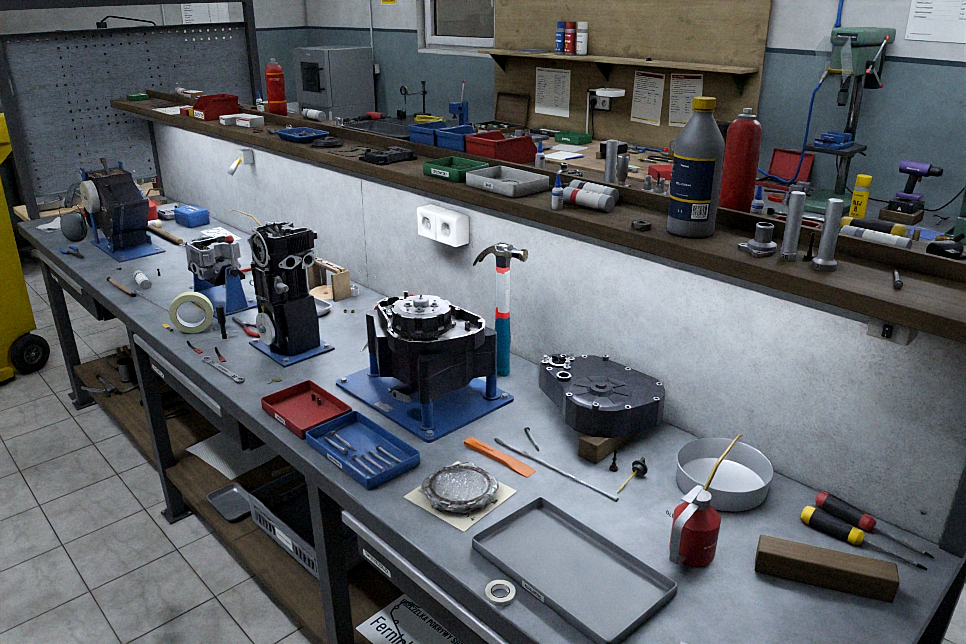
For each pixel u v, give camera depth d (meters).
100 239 2.779
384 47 6.006
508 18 4.905
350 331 2.018
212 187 2.974
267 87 2.538
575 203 1.466
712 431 1.495
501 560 1.165
